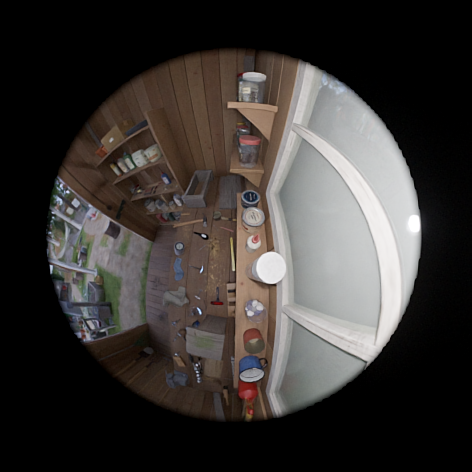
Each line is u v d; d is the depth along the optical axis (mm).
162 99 234
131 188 966
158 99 220
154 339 959
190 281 655
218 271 685
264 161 371
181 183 920
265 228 414
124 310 1093
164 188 1002
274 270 164
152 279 1421
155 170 892
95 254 1521
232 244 722
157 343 931
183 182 958
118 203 827
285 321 195
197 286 643
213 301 570
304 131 102
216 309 583
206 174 939
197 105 367
